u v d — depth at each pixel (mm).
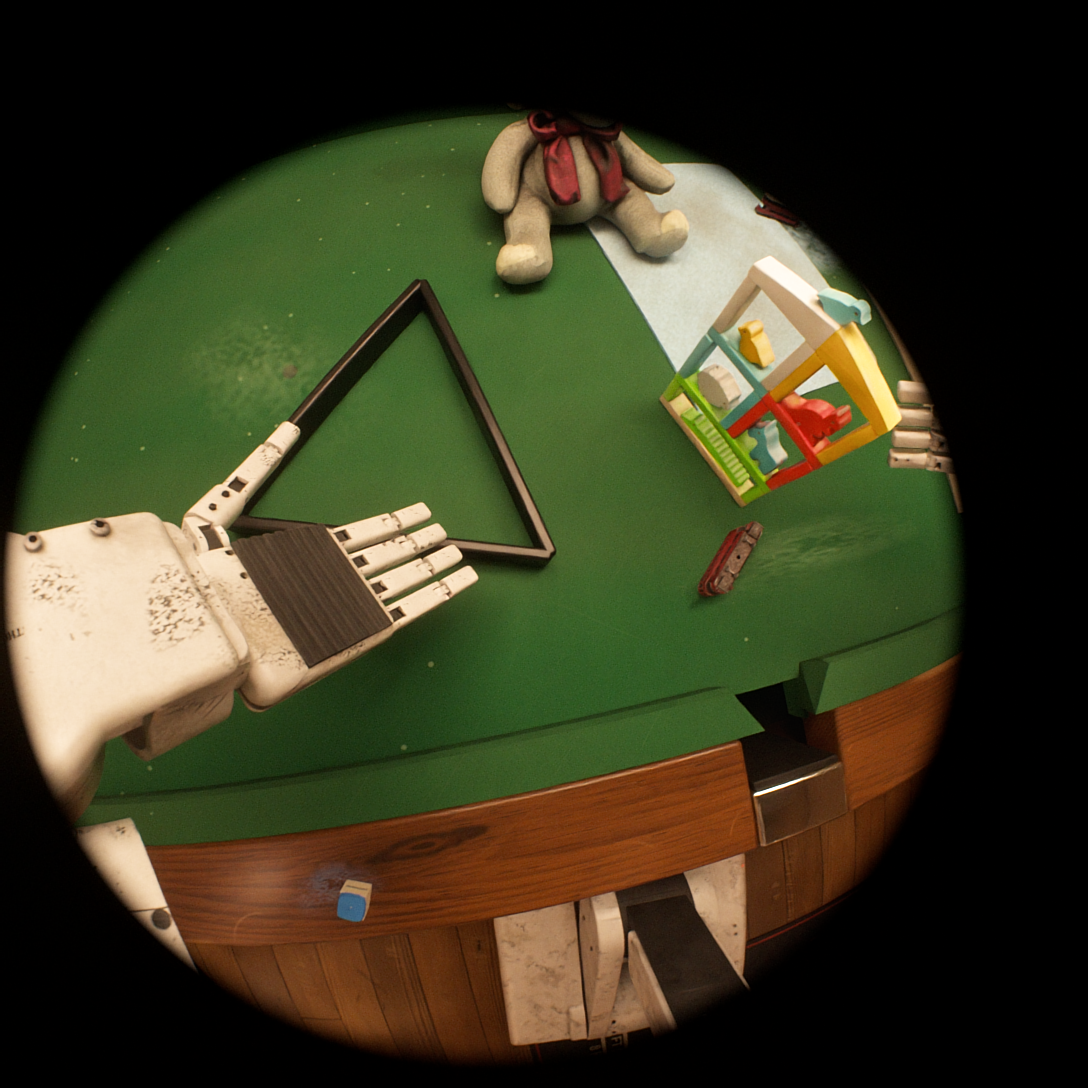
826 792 335
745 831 333
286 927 322
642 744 343
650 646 391
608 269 440
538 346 427
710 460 406
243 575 194
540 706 385
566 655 390
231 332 429
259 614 186
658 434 416
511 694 386
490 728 382
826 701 347
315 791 337
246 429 415
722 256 441
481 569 399
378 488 408
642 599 397
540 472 411
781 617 395
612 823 335
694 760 341
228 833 331
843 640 393
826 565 402
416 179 456
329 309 432
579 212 404
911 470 416
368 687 386
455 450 413
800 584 399
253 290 436
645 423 417
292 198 454
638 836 333
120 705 99
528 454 413
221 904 323
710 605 396
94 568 110
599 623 394
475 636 392
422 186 454
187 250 446
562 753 342
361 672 387
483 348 426
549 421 417
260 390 420
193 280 439
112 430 416
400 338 427
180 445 413
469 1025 1032
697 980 421
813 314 226
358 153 464
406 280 436
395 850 331
